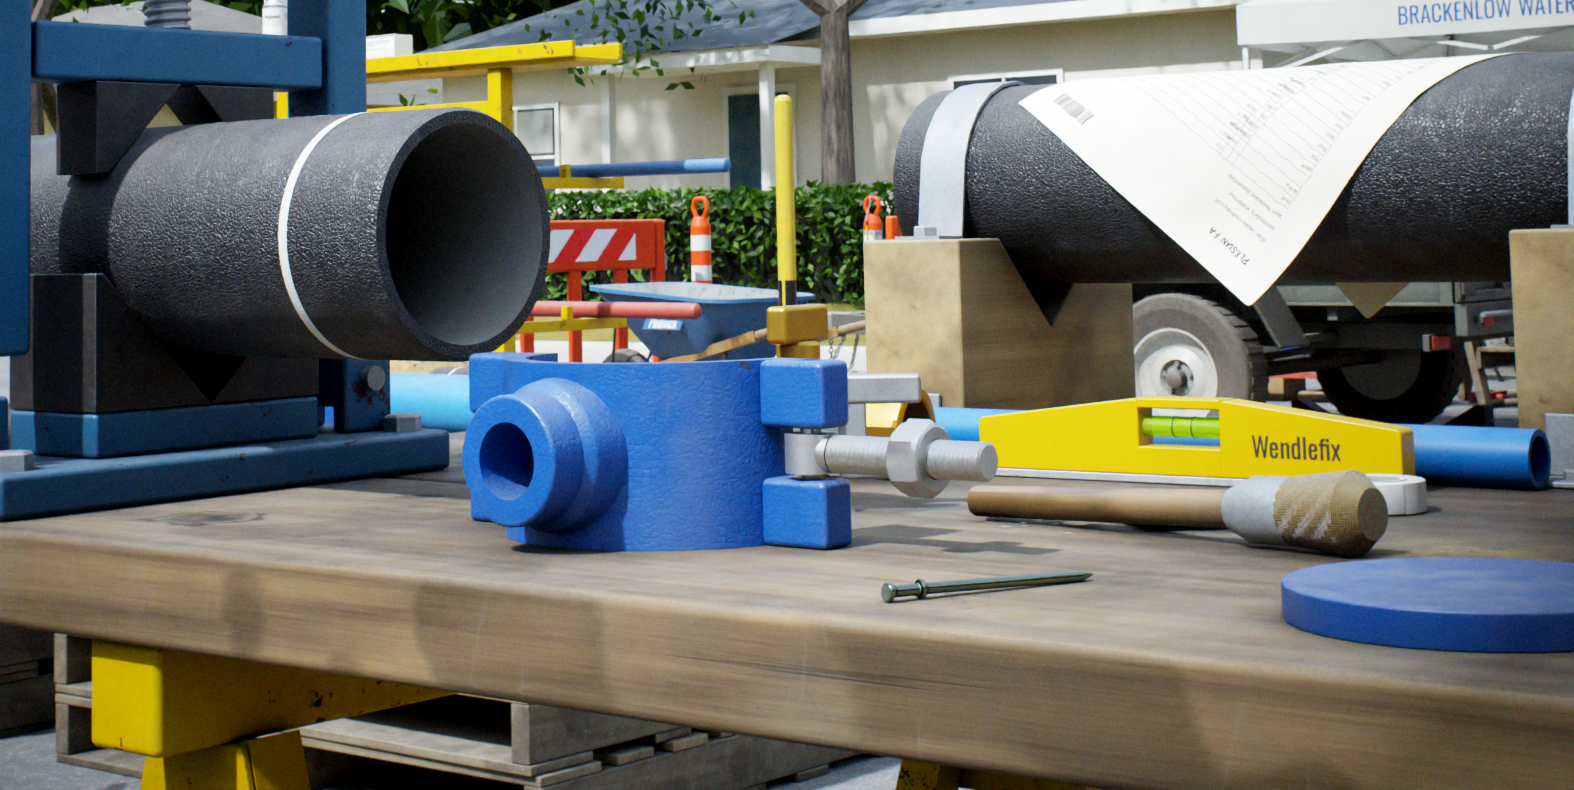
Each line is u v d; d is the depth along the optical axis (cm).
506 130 121.4
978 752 79.4
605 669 90.0
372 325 116.3
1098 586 89.2
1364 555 95.9
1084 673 77.1
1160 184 140.2
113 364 125.7
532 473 104.4
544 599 92.1
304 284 117.7
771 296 1116.8
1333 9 1433.4
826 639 83.6
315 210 117.0
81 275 126.1
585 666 90.6
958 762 80.0
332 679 116.1
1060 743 77.5
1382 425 118.0
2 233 123.3
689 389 102.3
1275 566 93.4
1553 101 127.0
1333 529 94.6
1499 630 73.9
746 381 103.0
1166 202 139.7
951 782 165.5
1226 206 137.4
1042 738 77.9
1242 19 1471.4
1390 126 132.2
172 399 128.4
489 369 113.4
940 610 84.3
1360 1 1423.2
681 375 102.3
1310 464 119.3
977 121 150.3
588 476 101.0
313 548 104.8
